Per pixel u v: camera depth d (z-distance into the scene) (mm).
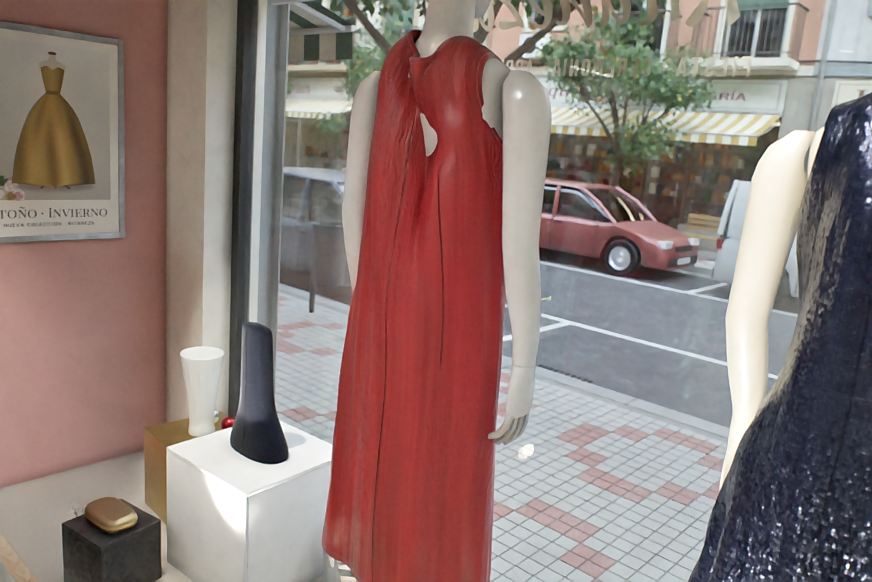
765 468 1034
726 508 1158
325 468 2169
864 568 909
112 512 2063
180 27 2657
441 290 1306
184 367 2423
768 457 1031
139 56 2665
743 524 1068
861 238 892
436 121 1289
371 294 1396
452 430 1370
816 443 949
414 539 1427
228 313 2838
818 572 944
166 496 2430
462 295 1315
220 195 2706
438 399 1346
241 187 2710
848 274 909
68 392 2719
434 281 1304
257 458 2117
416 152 1311
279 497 2036
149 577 2130
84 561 2022
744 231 1118
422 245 1313
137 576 2090
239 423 2163
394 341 1364
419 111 1319
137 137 2722
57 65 2454
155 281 2896
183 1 2625
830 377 933
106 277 2741
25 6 2350
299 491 2097
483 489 1405
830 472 932
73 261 2636
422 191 1327
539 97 1220
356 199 1534
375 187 1337
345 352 1536
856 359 904
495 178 1309
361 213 1546
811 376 961
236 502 1964
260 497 1977
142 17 2644
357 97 1485
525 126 1216
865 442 902
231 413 2913
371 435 1446
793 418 985
